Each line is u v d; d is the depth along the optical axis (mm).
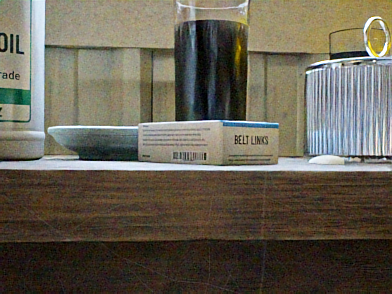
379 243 315
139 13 664
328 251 311
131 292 298
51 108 676
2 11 353
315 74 422
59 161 367
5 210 267
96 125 683
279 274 308
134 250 298
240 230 281
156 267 299
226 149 322
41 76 382
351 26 696
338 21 694
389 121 388
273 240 307
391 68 387
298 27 688
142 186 275
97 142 396
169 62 693
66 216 271
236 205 281
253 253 306
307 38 689
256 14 681
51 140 677
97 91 683
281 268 308
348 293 313
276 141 350
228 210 280
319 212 286
